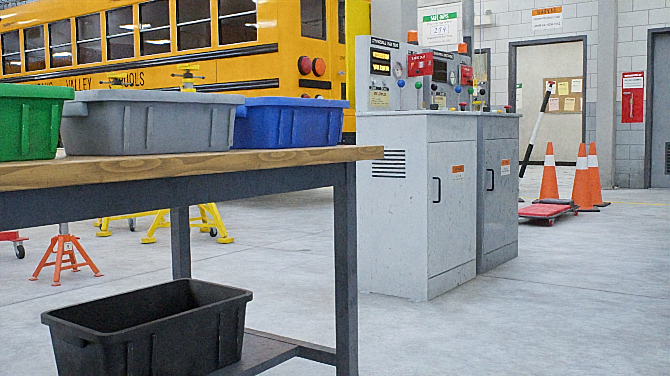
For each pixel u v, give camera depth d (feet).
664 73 27.853
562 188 29.042
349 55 12.179
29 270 13.100
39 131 3.575
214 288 6.250
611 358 7.595
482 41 32.178
